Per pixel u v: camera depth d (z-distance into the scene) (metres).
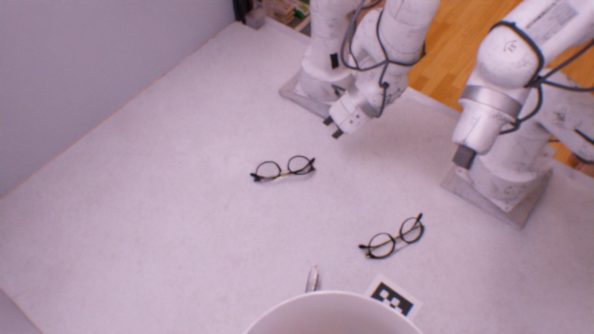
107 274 0.859
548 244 0.872
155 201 0.949
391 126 1.048
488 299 0.815
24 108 0.900
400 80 0.850
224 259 0.871
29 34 0.833
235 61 1.186
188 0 1.103
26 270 0.868
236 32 1.252
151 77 1.133
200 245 0.889
